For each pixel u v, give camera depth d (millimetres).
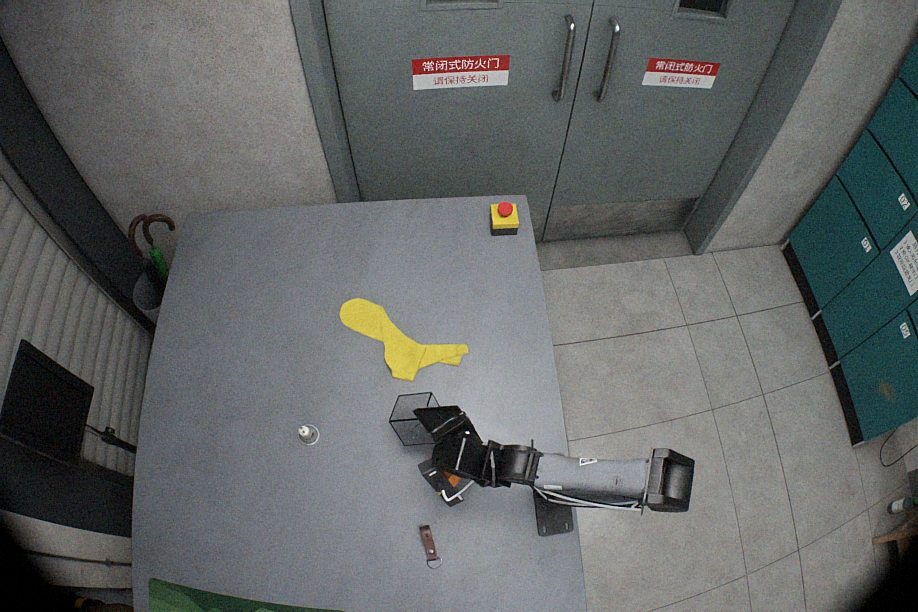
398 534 864
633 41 1410
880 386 1462
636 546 1485
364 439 988
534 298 1206
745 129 1732
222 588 744
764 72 1523
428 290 1215
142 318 1768
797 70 1341
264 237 1300
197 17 1011
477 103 1580
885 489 1447
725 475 1629
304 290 1205
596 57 1458
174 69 1120
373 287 1216
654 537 1501
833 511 1446
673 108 1664
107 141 1263
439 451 731
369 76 1437
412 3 1245
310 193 1624
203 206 1598
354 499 906
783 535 1427
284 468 935
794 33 1306
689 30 1374
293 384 1056
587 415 1819
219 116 1290
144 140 1299
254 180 1533
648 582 1389
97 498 1132
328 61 1308
